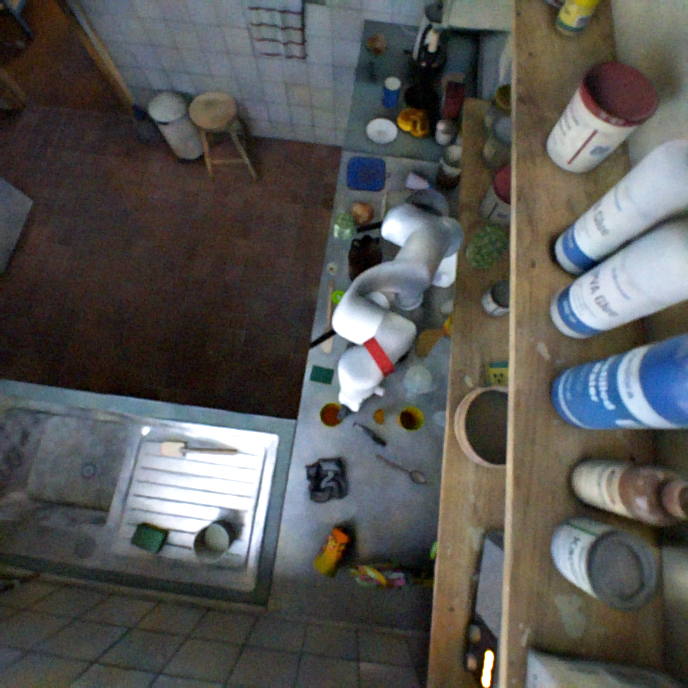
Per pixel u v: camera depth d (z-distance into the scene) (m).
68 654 0.800
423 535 1.188
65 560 1.133
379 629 1.101
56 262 2.342
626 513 0.379
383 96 1.606
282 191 2.528
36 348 2.191
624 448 0.480
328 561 1.093
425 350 1.322
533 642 0.419
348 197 1.515
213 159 2.582
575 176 0.593
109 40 2.052
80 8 1.824
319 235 2.446
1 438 1.255
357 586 1.143
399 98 1.661
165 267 2.355
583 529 0.416
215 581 1.133
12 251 2.302
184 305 2.293
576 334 0.502
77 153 2.568
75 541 1.150
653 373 0.326
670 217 0.388
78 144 2.586
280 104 2.351
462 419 0.753
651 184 0.374
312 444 1.254
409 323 0.596
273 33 1.830
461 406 0.787
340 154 2.623
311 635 1.022
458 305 0.880
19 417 1.313
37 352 2.185
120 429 1.437
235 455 1.225
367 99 1.654
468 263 0.910
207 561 1.080
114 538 1.157
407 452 1.255
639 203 0.395
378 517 1.199
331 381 1.291
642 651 0.418
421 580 1.048
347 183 1.521
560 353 0.513
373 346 0.574
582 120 0.515
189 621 1.007
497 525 0.753
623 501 0.373
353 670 0.891
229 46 2.011
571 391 0.447
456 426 0.780
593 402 0.409
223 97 2.172
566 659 0.400
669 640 0.418
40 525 1.158
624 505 0.373
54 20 2.901
